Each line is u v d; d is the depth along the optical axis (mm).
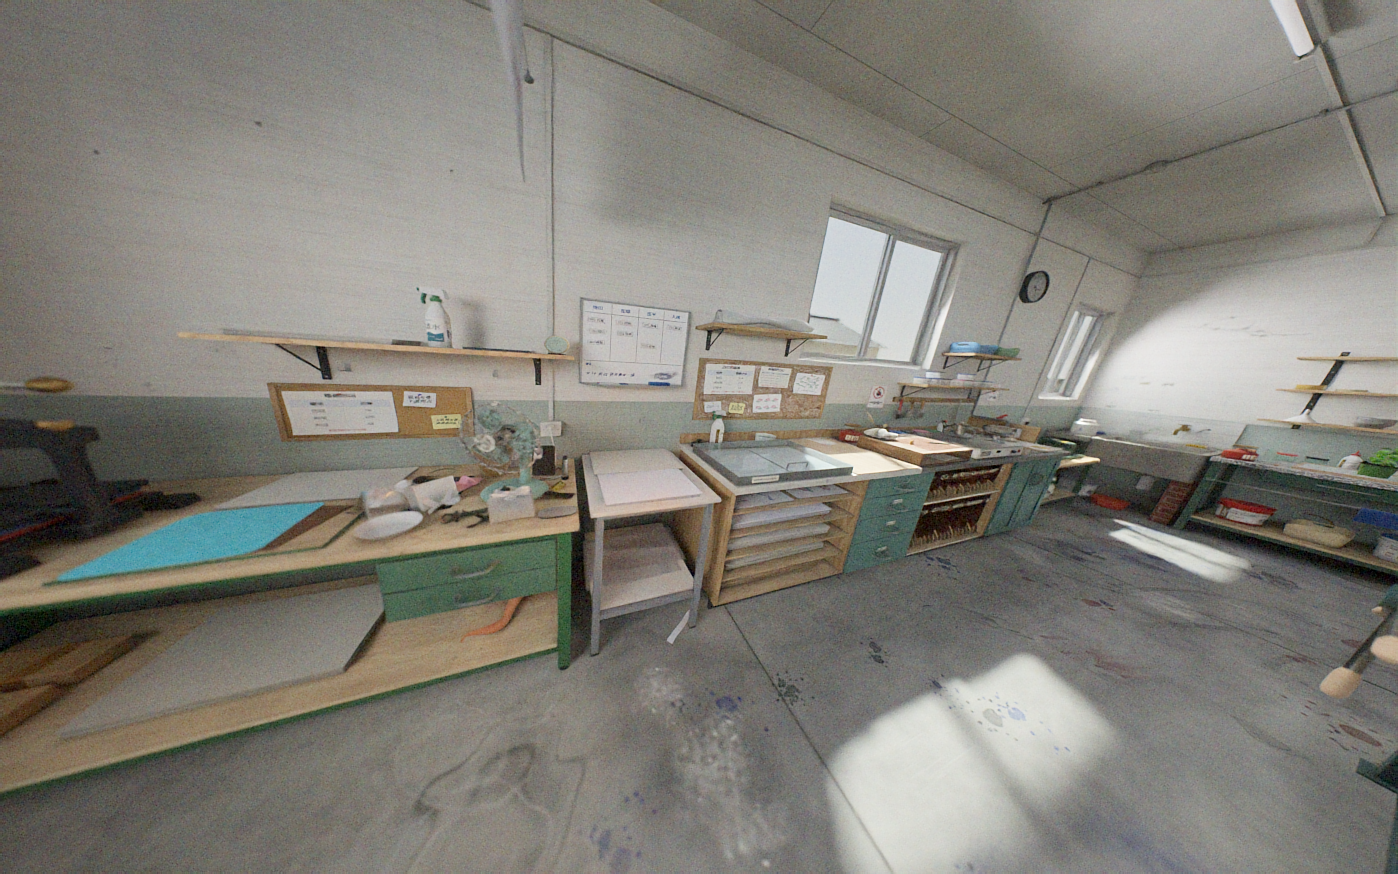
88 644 887
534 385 1328
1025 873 684
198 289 923
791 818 744
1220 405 2576
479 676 1021
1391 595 795
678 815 738
